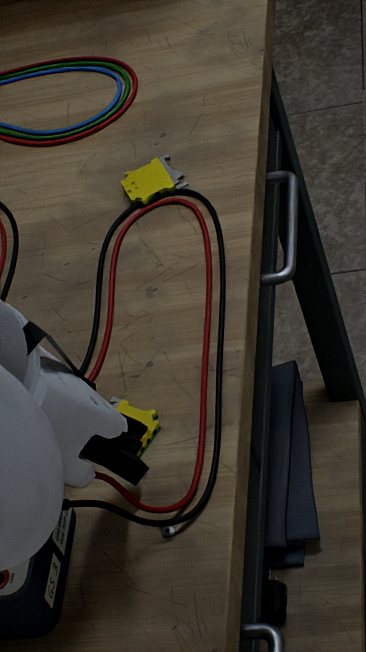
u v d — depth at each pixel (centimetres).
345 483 149.9
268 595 138.6
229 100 98.1
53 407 57.8
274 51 249.3
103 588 70.2
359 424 156.1
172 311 83.8
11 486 41.0
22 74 109.1
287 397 155.1
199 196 90.6
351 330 193.0
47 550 68.8
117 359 82.2
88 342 84.1
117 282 87.4
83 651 67.8
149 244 89.2
